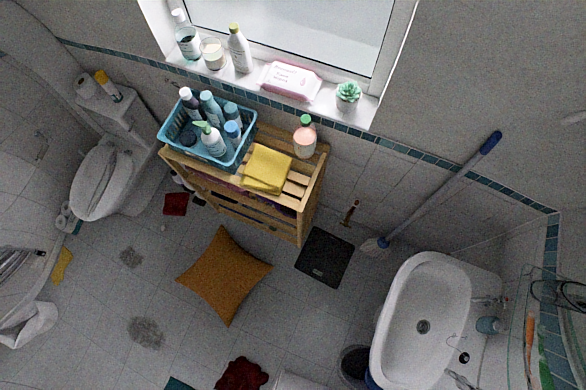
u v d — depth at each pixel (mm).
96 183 1680
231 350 1800
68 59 1431
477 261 1424
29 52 1250
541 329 757
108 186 1700
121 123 1519
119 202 1731
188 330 1847
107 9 958
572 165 722
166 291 1932
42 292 1931
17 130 1447
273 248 2002
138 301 1913
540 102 598
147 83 1410
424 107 822
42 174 1698
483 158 896
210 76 1109
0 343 1843
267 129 1228
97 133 2114
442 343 1127
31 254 1781
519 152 780
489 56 572
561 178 778
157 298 1918
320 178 1457
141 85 1460
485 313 1056
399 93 815
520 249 1058
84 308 1891
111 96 1434
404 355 1152
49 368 1768
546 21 471
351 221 2043
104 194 1685
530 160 779
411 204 1414
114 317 1875
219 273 1820
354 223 2038
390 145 1048
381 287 1894
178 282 1876
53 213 1896
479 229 1338
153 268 1985
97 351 1787
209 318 1869
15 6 1195
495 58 566
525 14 468
